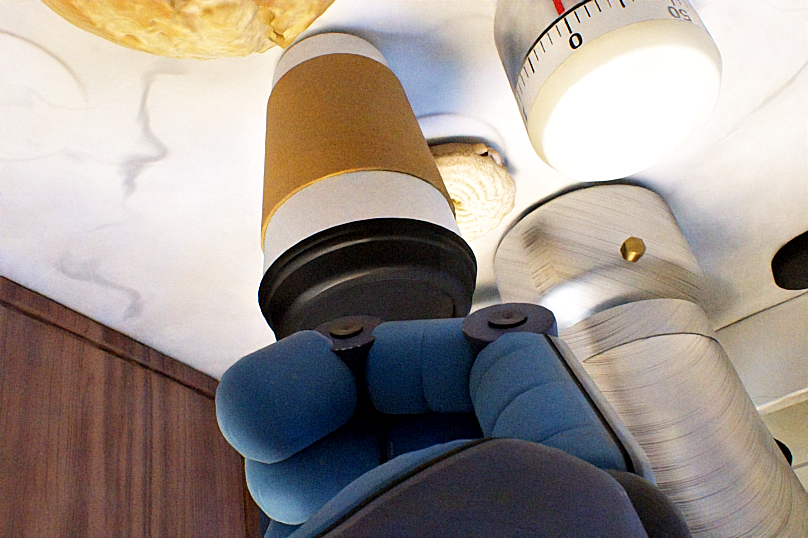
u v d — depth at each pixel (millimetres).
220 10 163
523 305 105
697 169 366
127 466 352
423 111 300
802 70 323
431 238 204
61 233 319
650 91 226
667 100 230
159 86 267
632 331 317
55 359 339
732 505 274
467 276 215
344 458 107
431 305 219
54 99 264
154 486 362
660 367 306
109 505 333
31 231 315
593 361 318
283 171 223
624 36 218
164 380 400
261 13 176
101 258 337
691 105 234
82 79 259
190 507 379
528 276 350
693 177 370
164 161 296
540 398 79
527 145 328
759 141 357
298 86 242
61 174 292
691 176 369
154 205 315
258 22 178
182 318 386
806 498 301
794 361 482
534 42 238
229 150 298
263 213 228
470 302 220
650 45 217
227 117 284
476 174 312
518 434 77
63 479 317
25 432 310
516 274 358
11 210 303
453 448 60
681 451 287
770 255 448
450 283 208
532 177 346
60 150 283
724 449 287
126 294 361
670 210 366
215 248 345
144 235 329
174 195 313
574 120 231
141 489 354
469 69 287
